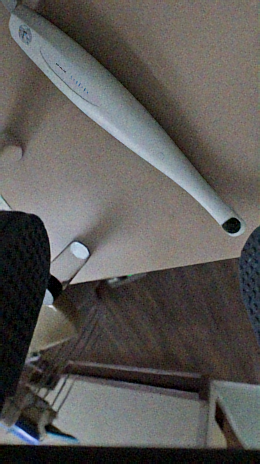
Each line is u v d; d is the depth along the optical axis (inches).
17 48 6.41
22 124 7.65
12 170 8.90
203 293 53.93
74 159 7.62
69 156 7.63
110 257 9.43
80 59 5.35
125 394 79.17
